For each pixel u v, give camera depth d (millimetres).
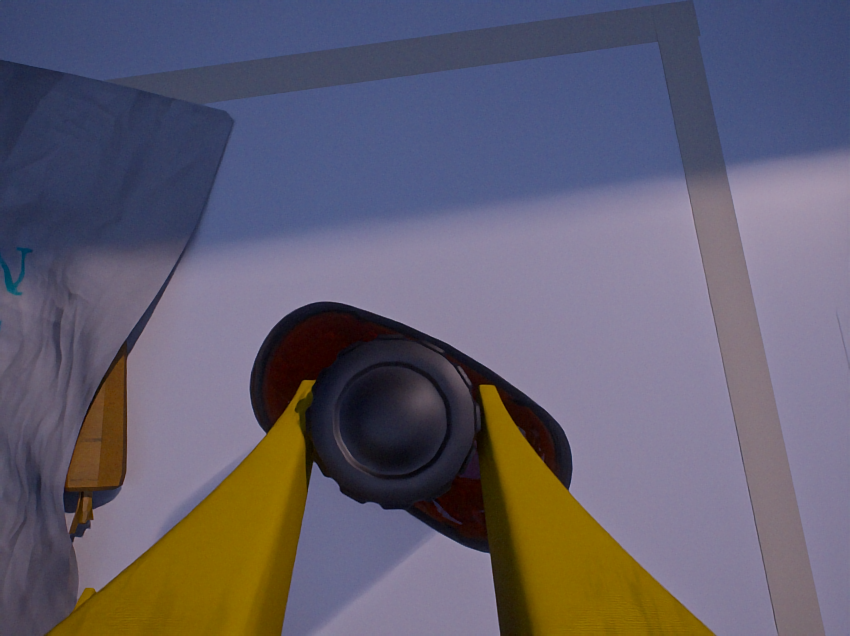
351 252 340
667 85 350
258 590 84
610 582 86
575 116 349
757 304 331
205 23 362
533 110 350
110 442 304
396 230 341
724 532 314
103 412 303
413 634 310
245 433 326
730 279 333
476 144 348
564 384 327
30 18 364
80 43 361
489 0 361
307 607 312
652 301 332
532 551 91
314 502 320
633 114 349
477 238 339
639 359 328
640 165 344
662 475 319
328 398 115
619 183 343
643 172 343
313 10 362
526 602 84
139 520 320
